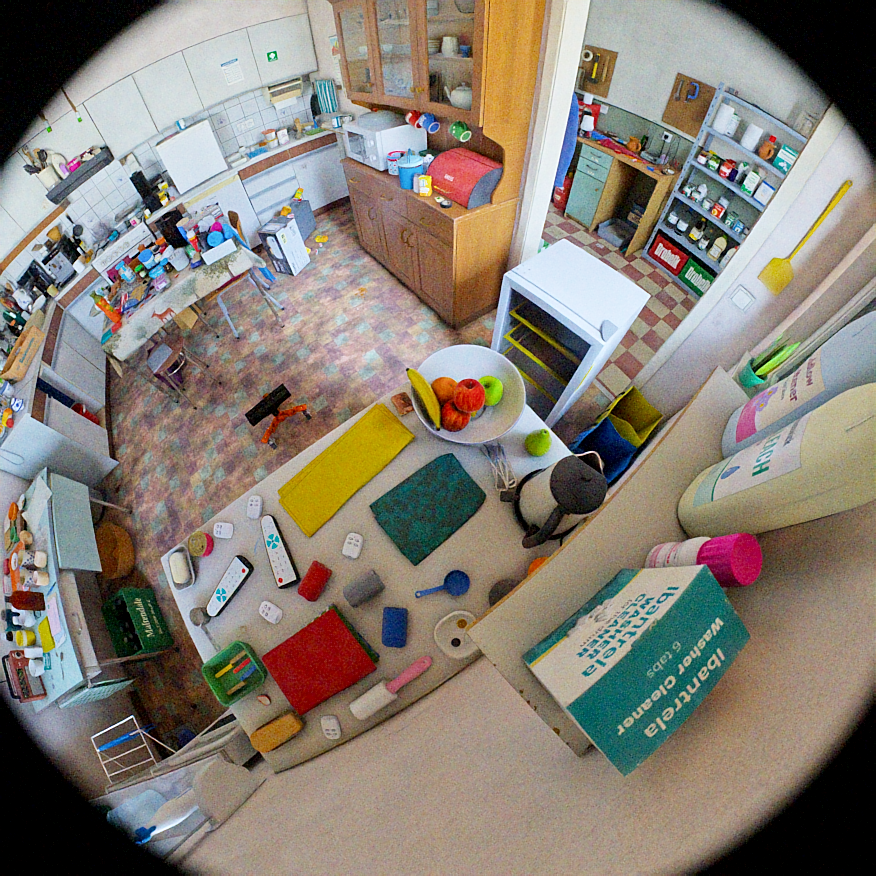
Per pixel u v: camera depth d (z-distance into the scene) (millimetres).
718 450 290
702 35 817
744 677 132
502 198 1376
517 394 815
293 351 2094
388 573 707
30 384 1049
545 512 614
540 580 249
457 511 746
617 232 2635
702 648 127
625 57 1396
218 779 356
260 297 2354
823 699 65
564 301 1104
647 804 96
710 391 322
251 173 2040
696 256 2227
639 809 96
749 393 754
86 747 560
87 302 1724
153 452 1799
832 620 97
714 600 138
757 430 234
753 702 107
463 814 178
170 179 1867
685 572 159
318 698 542
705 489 231
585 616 215
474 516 759
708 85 1105
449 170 1313
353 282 2362
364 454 823
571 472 569
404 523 734
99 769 529
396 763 343
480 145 1329
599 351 1056
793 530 199
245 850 179
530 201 1380
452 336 2107
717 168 1564
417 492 762
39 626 634
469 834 148
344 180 2669
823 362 157
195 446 1814
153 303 1341
